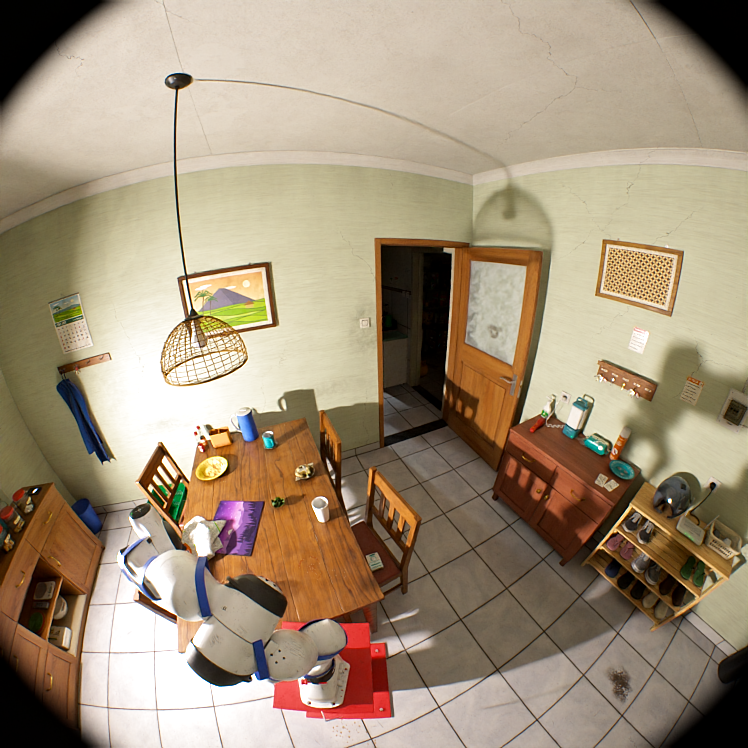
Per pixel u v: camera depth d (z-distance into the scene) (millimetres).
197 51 373
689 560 823
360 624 780
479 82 682
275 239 1683
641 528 1155
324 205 1718
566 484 1430
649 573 985
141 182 1107
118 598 1102
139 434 1725
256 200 1512
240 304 1753
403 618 1325
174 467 1628
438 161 1719
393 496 1278
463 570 1607
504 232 1983
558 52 397
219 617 292
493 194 1945
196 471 1485
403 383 4220
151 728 428
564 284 1631
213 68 481
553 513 1547
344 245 1907
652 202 903
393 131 1225
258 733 619
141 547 450
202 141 999
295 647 323
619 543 1270
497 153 1425
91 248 1106
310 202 1669
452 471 2536
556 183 1412
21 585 475
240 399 2032
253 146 1232
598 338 1486
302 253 1805
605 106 590
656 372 1149
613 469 1331
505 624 1207
